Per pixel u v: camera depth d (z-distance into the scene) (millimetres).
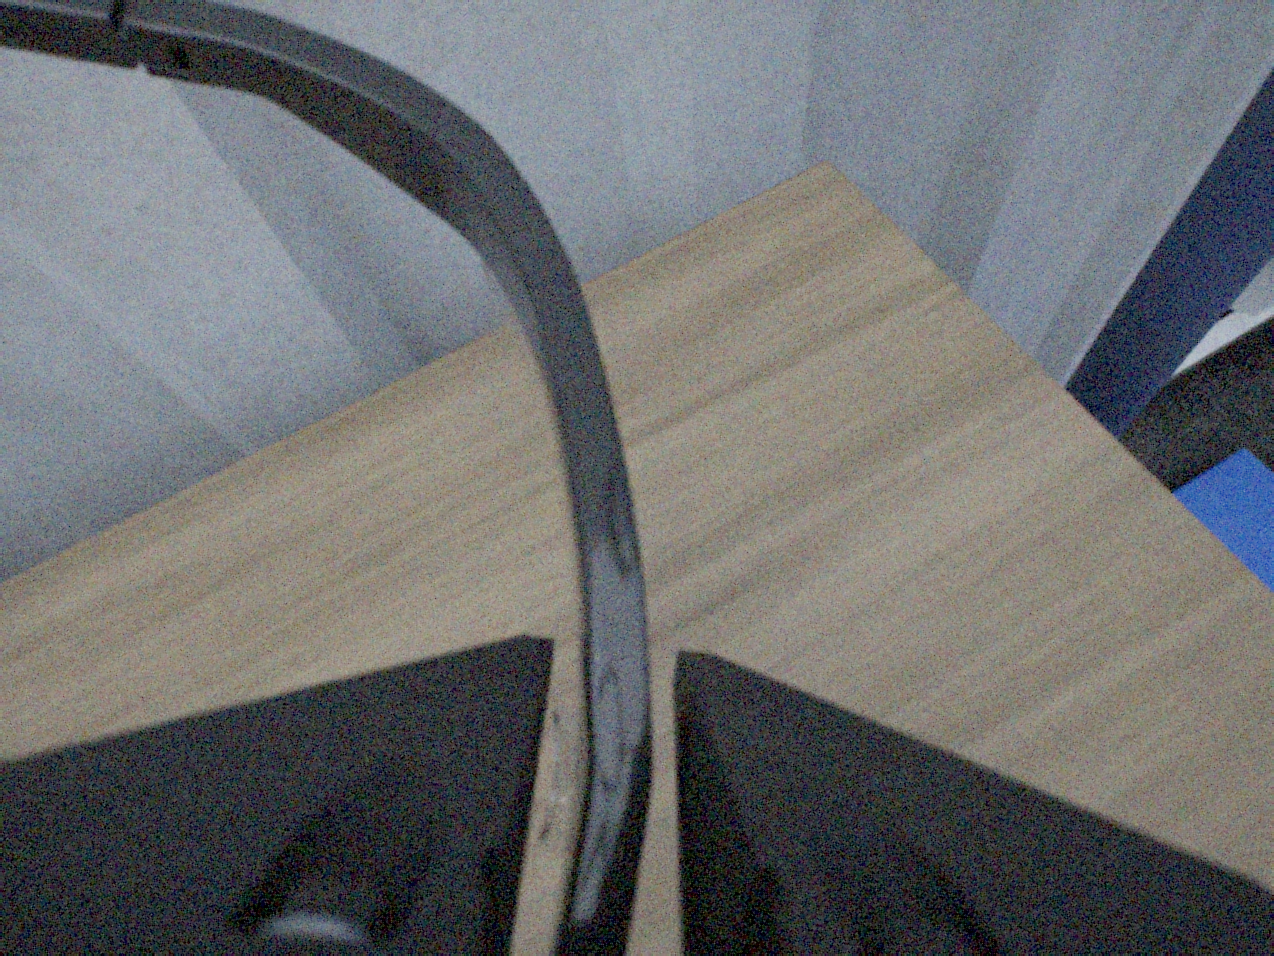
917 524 213
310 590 222
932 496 216
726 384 238
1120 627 196
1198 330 301
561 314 92
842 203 265
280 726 59
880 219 260
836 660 199
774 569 211
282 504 235
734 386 238
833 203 265
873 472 221
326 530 230
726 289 254
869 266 252
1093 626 197
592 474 85
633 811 75
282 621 219
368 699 67
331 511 232
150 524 236
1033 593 202
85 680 217
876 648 200
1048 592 202
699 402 236
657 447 231
